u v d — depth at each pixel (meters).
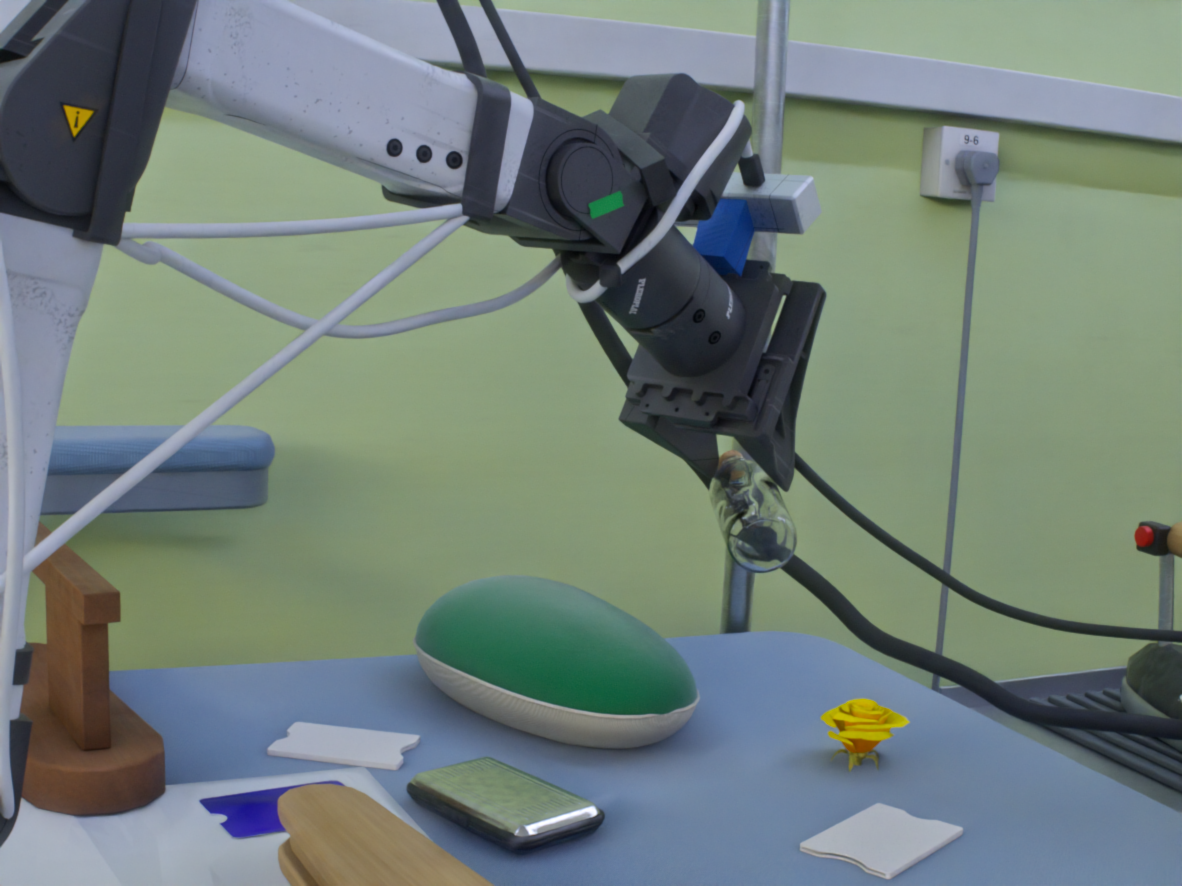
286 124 0.632
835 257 1.476
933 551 1.580
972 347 1.557
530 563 1.405
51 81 0.540
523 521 1.395
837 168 1.461
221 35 0.596
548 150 0.707
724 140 0.768
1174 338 1.667
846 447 1.517
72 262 0.570
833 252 1.475
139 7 0.554
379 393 1.323
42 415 0.581
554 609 1.060
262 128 0.637
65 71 0.543
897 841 0.872
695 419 0.837
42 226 0.559
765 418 0.827
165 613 1.281
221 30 0.595
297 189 1.266
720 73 1.359
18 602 0.557
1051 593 1.654
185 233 0.582
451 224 0.677
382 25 1.235
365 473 1.330
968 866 0.847
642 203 0.740
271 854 0.817
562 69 1.301
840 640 1.553
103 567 1.254
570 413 1.395
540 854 0.845
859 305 1.496
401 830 0.763
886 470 1.540
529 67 1.290
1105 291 1.616
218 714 1.047
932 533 1.576
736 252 0.849
